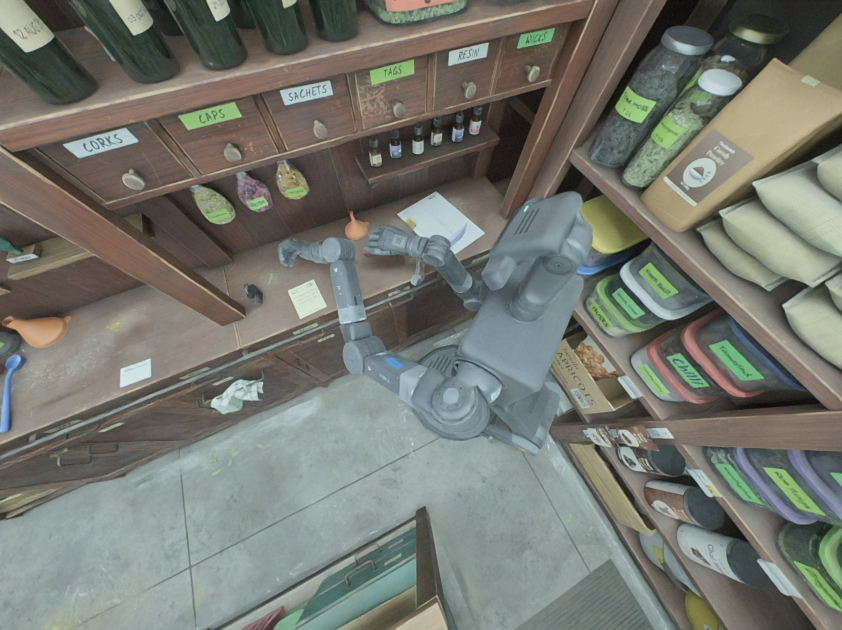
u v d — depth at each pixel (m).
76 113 0.357
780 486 0.633
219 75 0.389
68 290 0.821
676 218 0.612
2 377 0.788
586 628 1.215
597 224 0.862
